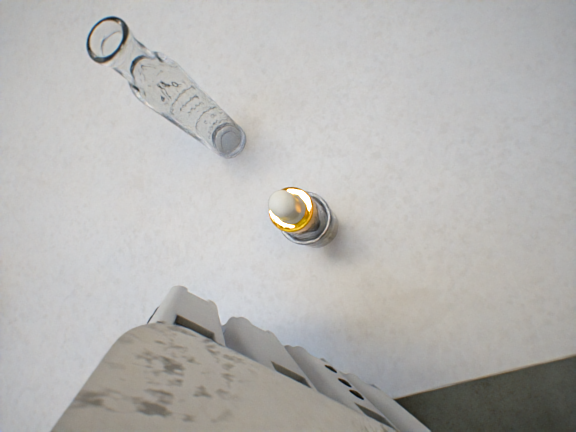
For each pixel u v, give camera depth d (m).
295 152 0.223
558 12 0.193
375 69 0.217
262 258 0.219
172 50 0.262
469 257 0.187
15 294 0.270
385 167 0.206
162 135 0.253
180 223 0.239
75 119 0.279
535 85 0.191
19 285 0.270
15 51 0.310
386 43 0.217
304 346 0.204
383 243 0.201
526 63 0.193
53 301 0.259
